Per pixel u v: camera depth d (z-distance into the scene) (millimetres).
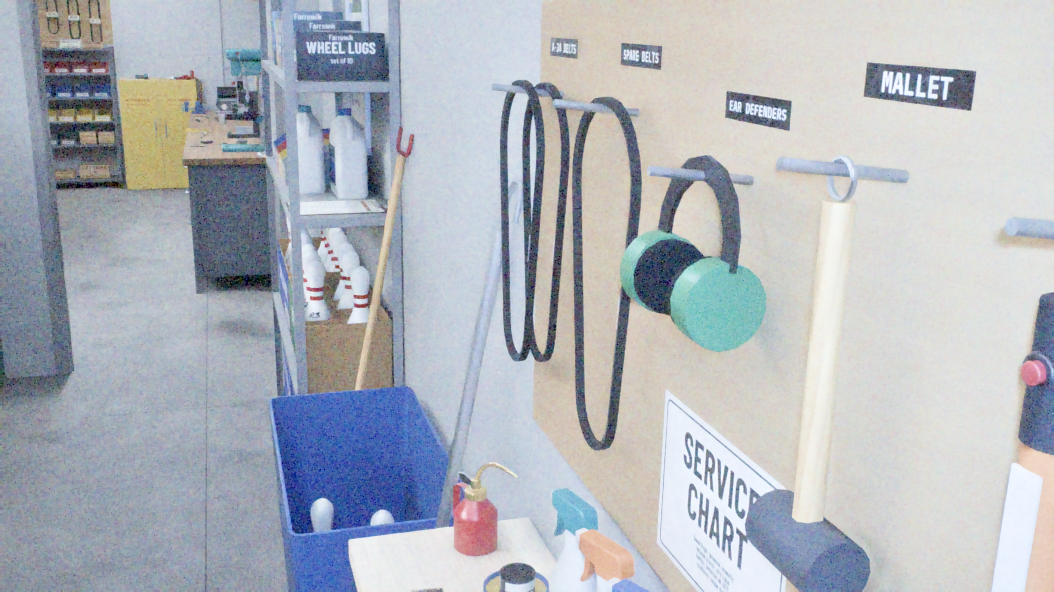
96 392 5005
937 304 770
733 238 948
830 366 808
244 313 6369
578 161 1390
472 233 2267
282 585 3355
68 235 8444
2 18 4750
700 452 1177
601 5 1393
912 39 779
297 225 3038
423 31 2657
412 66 2832
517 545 1834
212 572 3423
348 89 2982
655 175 993
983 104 711
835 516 919
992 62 701
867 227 848
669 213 1080
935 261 769
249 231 6803
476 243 2236
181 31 10774
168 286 6952
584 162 1494
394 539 1846
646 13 1251
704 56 1111
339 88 2974
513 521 1922
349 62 3034
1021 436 592
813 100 913
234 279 7171
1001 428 713
